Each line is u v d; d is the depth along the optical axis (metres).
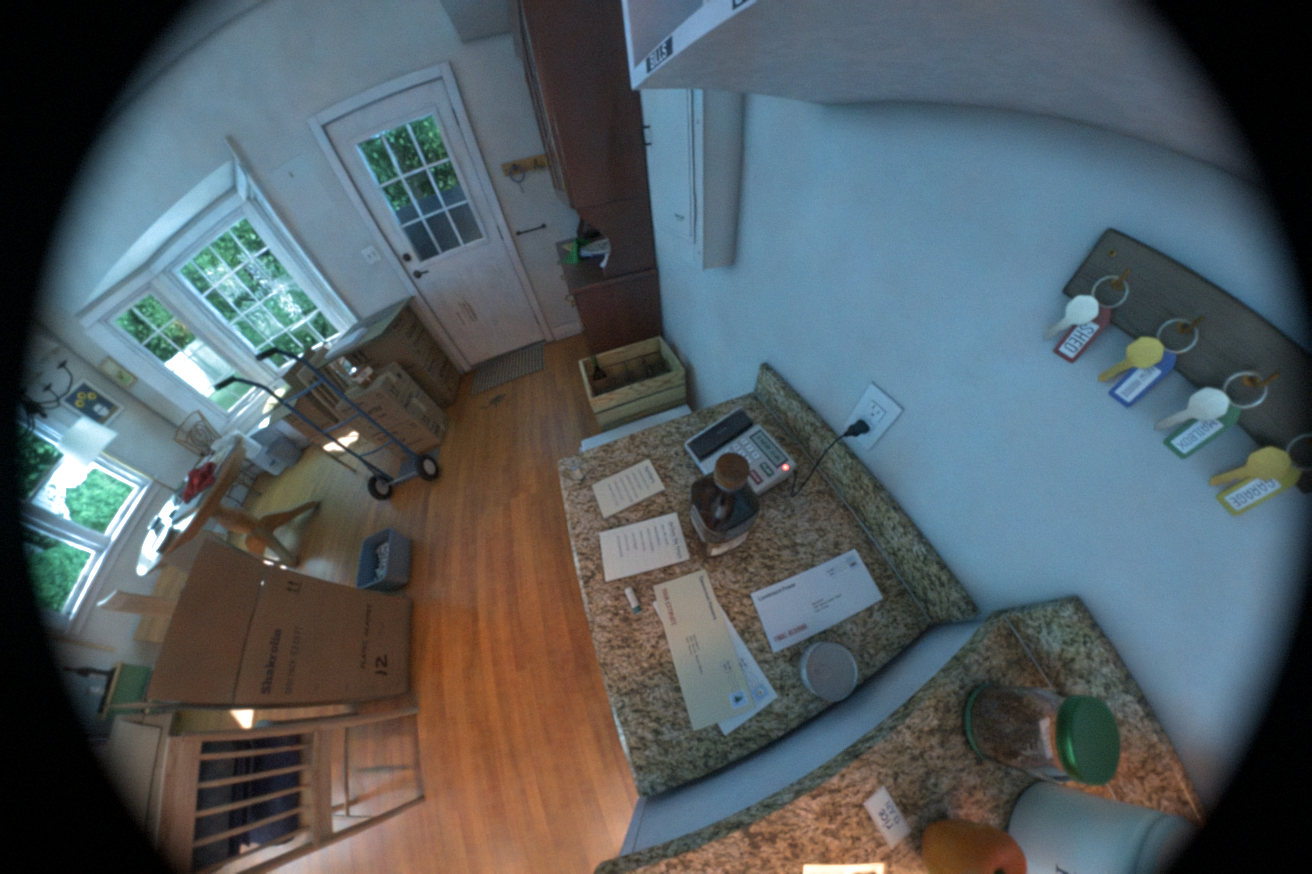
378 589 1.061
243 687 0.311
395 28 0.555
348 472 1.671
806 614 0.412
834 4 0.061
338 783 0.543
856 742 0.218
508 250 1.748
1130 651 0.106
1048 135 0.094
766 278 0.552
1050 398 0.177
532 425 1.792
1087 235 0.105
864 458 0.471
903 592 0.409
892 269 0.298
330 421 1.323
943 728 0.190
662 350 1.375
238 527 0.949
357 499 1.503
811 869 0.134
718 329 0.862
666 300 1.238
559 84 0.560
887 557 0.449
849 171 0.283
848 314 0.398
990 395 0.237
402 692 0.808
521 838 0.552
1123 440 0.120
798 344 0.542
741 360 0.797
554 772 0.707
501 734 0.778
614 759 0.740
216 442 0.879
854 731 0.251
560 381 2.065
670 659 0.392
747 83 0.198
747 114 0.374
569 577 1.174
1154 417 0.094
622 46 0.523
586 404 1.874
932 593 0.360
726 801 0.228
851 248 0.341
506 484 1.510
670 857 0.155
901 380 0.350
